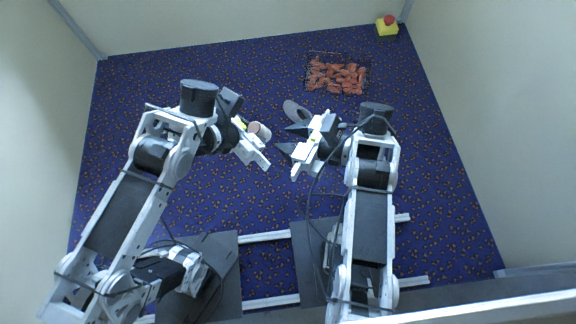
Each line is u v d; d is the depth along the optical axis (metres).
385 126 0.547
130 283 0.414
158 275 0.528
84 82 1.060
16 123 0.754
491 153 0.808
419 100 1.039
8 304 0.670
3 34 0.750
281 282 0.815
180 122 0.446
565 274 1.609
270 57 1.140
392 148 0.513
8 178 0.711
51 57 0.911
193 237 0.846
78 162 0.971
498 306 0.131
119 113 1.058
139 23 1.058
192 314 0.757
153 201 0.408
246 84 1.092
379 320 0.136
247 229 0.877
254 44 1.170
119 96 1.089
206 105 0.485
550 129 0.628
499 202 0.802
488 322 0.129
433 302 1.576
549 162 0.640
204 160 0.972
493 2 0.733
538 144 0.661
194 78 1.111
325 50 1.145
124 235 0.395
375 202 0.472
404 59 1.115
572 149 0.587
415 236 0.853
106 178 0.958
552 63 0.605
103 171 0.968
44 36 0.893
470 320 0.129
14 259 0.699
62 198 0.879
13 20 0.787
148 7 1.007
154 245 0.867
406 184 0.916
